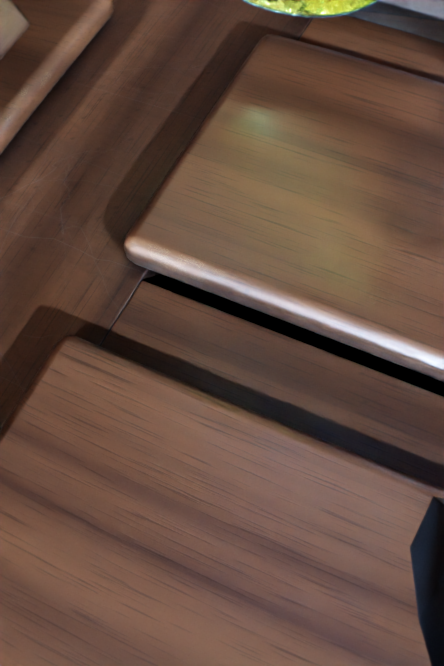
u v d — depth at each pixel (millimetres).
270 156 471
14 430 410
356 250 438
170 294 461
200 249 447
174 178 470
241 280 437
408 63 522
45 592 372
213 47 544
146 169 502
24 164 514
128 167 504
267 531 376
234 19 554
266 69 502
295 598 361
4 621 367
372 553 367
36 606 369
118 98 531
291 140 475
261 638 354
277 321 622
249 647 353
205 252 446
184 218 457
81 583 373
